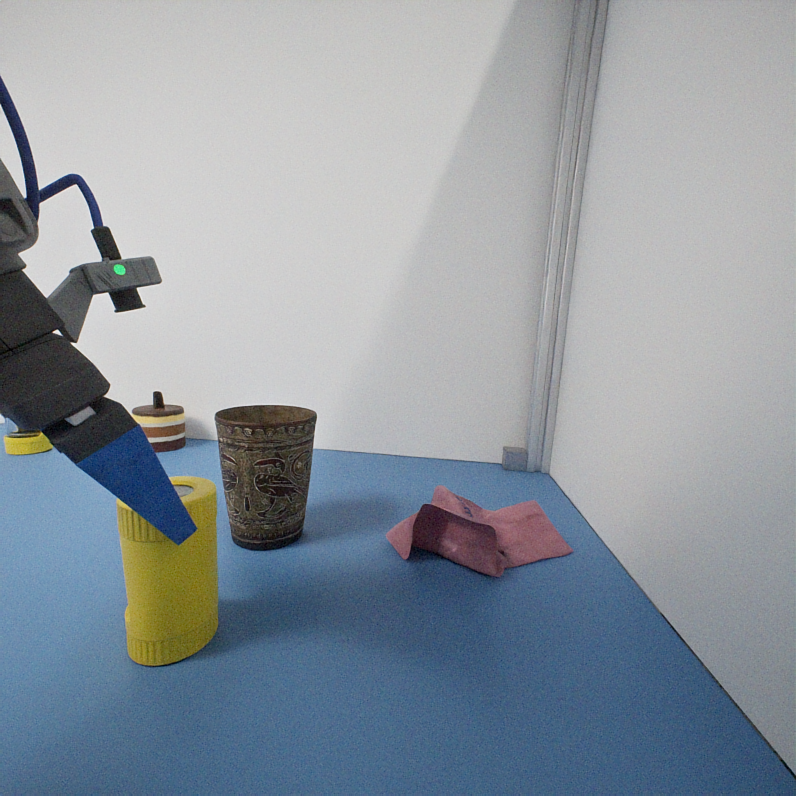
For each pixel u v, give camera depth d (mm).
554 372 689
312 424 421
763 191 272
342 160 707
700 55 358
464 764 217
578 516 543
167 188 748
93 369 190
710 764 227
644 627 332
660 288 388
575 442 595
